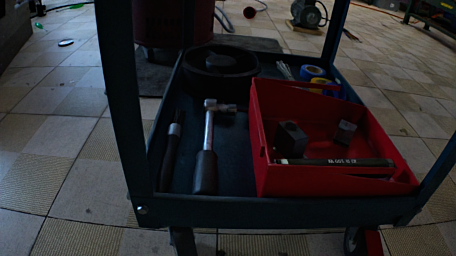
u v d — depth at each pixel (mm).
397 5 3270
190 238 335
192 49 545
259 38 1220
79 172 485
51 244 357
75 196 439
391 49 1479
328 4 2548
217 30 1286
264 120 448
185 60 510
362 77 1020
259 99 430
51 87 729
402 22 2562
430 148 678
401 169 341
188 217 288
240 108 475
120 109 200
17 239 347
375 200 290
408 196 298
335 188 289
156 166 343
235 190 326
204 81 475
